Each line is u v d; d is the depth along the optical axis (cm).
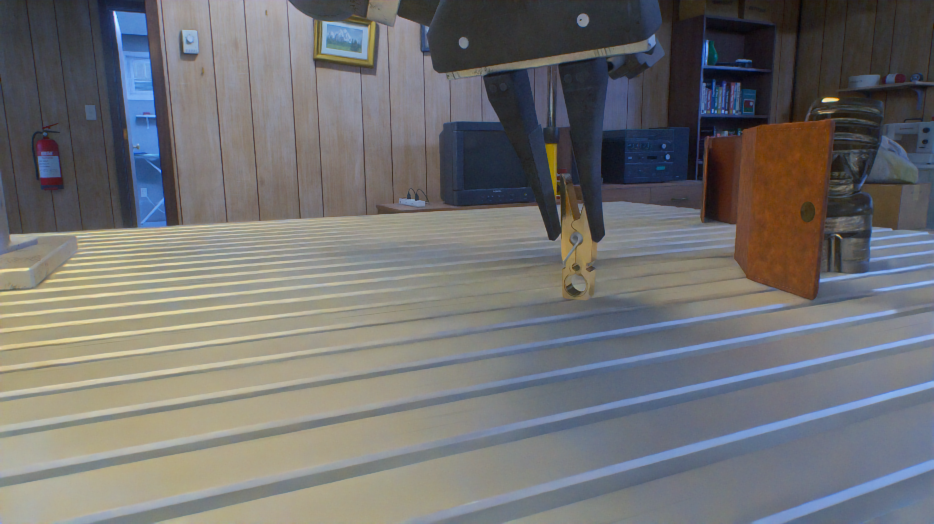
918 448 17.8
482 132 345.7
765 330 29.6
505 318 32.4
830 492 15.6
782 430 19.6
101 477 16.8
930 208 398.3
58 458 17.9
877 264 45.9
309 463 17.4
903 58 449.9
